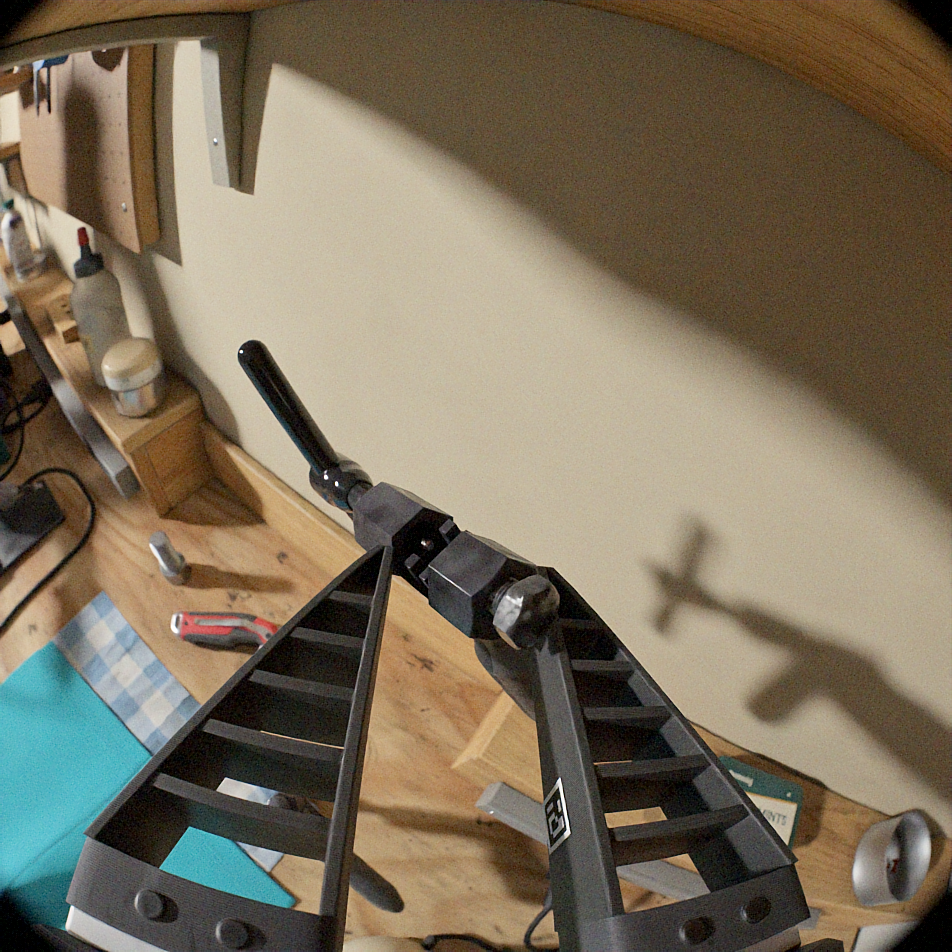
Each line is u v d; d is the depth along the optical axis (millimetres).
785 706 224
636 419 184
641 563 227
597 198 140
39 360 453
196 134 215
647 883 230
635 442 191
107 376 329
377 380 257
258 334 298
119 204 266
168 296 349
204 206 252
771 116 92
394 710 367
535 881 277
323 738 79
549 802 74
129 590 373
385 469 303
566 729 76
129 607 362
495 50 121
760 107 92
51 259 572
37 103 225
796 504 161
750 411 153
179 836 53
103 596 358
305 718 75
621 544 228
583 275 161
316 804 295
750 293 130
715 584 207
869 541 146
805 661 198
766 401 147
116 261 383
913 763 179
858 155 82
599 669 88
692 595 220
